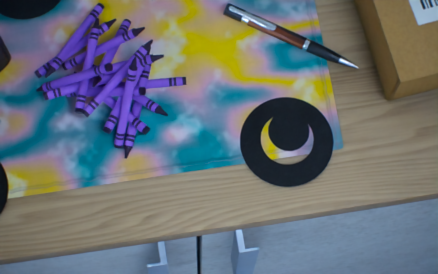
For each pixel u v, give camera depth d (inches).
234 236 45.43
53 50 43.22
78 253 42.01
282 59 43.29
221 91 42.90
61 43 43.30
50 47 43.25
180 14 43.71
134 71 40.50
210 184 41.94
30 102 42.64
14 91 42.75
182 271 51.98
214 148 42.29
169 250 46.69
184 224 41.52
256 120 42.57
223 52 43.32
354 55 43.42
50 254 41.41
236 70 43.13
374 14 41.40
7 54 41.96
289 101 42.79
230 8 43.19
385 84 42.46
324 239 49.94
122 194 41.78
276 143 42.34
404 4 41.07
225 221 41.58
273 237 47.57
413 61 40.47
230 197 41.83
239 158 42.20
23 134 42.30
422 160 42.34
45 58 43.13
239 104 42.77
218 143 42.34
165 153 42.20
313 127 42.53
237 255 45.33
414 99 42.99
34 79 42.89
